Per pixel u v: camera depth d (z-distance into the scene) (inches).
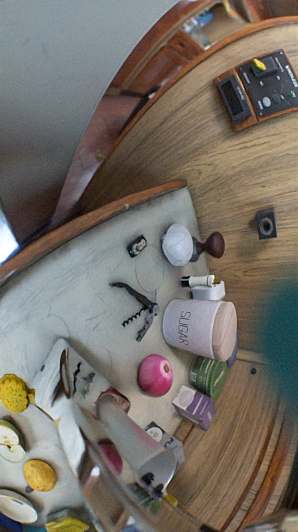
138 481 3.16
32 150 8.77
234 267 17.82
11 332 6.80
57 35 2.53
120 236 12.15
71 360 7.79
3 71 2.02
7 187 9.48
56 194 21.04
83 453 3.55
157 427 12.48
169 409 15.00
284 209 11.23
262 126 9.70
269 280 14.81
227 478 8.36
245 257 16.31
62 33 2.59
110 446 4.42
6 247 24.44
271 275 14.46
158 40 27.62
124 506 1.99
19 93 3.84
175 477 10.73
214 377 14.97
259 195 12.76
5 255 24.29
